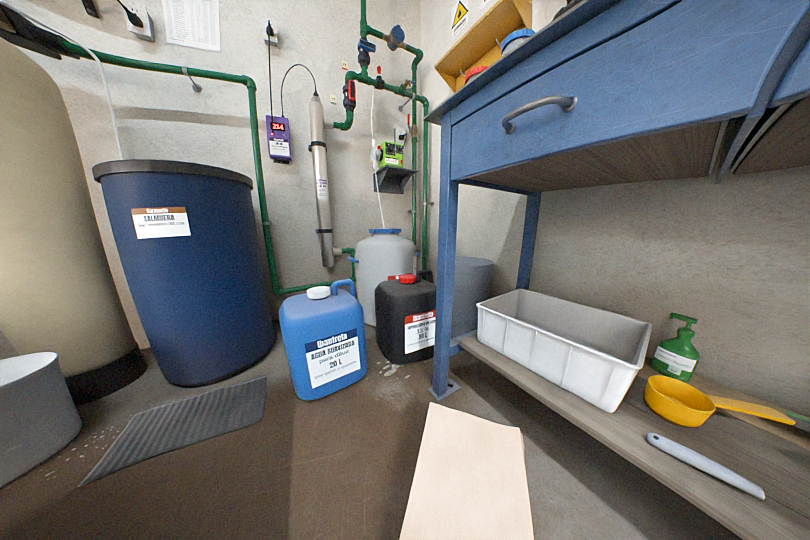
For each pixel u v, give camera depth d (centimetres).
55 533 28.8
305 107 101.0
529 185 54.8
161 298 55.7
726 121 16.6
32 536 28.8
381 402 63.7
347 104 95.8
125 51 61.8
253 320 77.9
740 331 36.9
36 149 42.7
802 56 11.6
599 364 35.0
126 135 68.4
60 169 46.7
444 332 59.3
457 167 45.4
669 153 25.2
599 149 26.9
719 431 28.0
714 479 22.1
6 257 41.0
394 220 143.1
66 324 49.5
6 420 33.9
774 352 33.2
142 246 51.0
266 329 86.0
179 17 66.7
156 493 34.9
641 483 36.6
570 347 38.9
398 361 79.3
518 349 49.9
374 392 67.8
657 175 36.5
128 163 44.5
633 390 39.4
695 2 14.2
